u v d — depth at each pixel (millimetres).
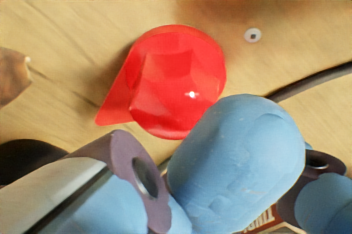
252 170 55
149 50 166
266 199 59
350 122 208
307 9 161
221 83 179
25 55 186
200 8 164
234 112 58
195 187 60
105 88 201
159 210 52
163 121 155
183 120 154
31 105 213
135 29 174
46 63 191
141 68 165
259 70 186
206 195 60
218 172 57
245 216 61
